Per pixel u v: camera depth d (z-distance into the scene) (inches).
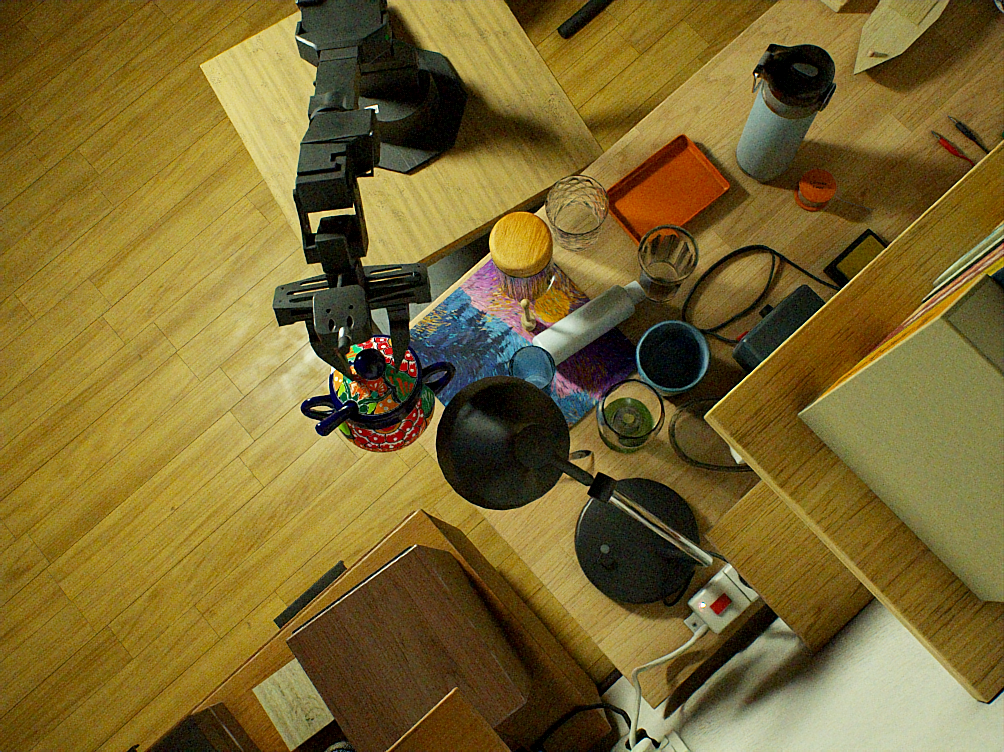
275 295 36.94
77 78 94.86
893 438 20.37
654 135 56.56
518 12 93.67
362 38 40.58
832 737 29.12
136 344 88.86
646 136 56.58
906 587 23.45
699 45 91.90
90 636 83.62
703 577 51.25
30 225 91.90
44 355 89.14
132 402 87.74
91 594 84.36
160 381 88.00
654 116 56.81
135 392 87.92
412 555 44.73
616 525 51.04
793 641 43.07
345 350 32.17
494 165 58.26
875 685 30.02
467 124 58.91
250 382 87.51
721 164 55.96
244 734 54.94
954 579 23.43
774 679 40.10
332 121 36.06
